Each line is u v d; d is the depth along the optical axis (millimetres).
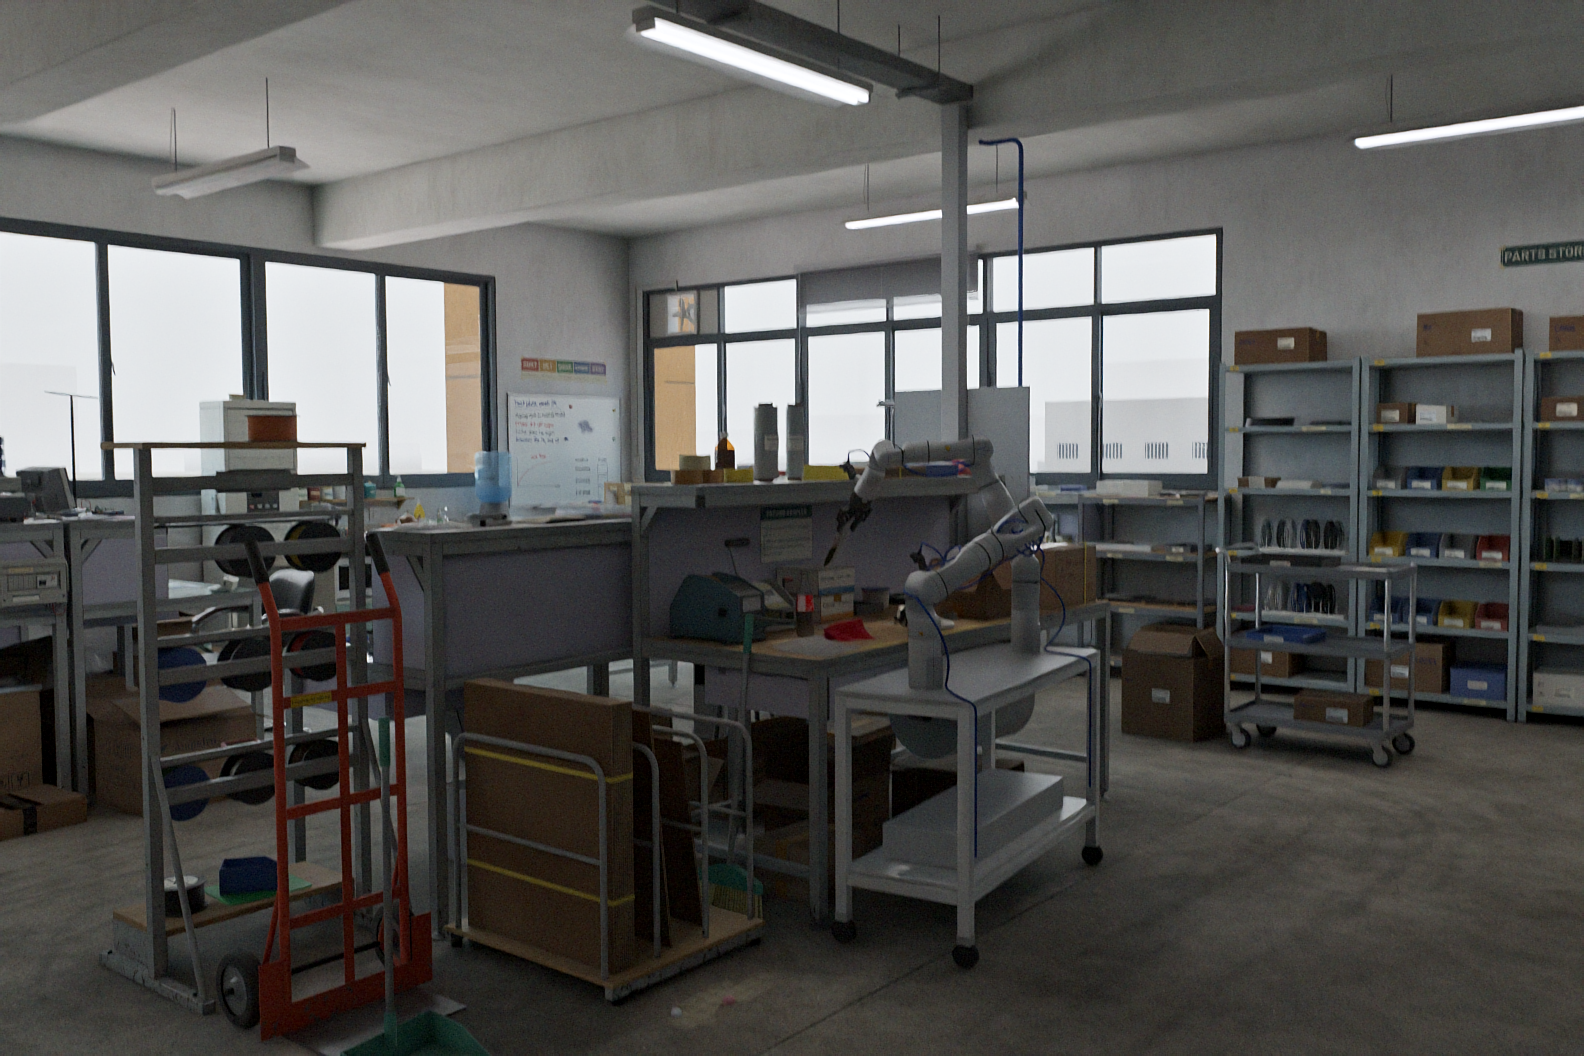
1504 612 7166
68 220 7911
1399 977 3603
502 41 5924
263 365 8895
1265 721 6238
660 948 3611
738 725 3893
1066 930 3969
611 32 5805
